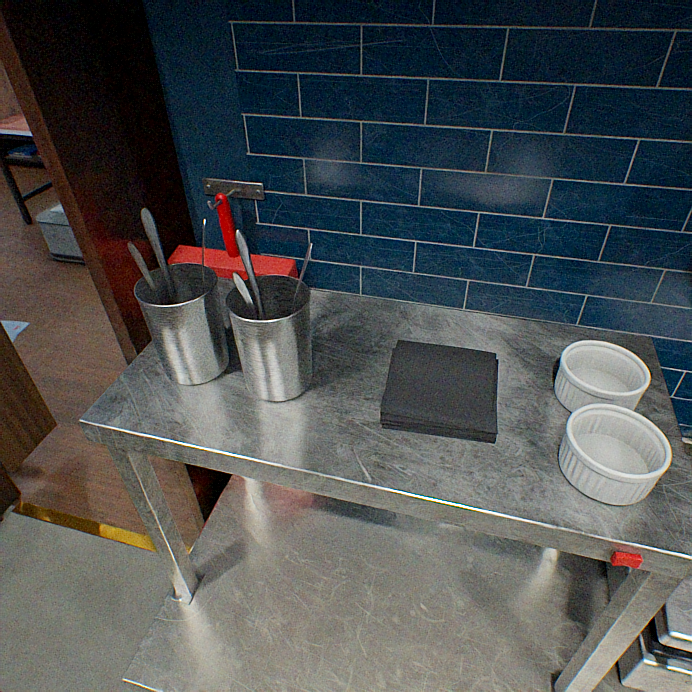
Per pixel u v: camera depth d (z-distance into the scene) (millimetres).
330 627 803
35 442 2090
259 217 949
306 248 963
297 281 562
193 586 845
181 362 579
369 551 901
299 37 743
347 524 943
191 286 612
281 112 817
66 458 2228
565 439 490
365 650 776
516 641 783
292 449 527
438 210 846
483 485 489
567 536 455
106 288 865
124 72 831
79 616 1705
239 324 516
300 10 721
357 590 848
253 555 899
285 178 886
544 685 736
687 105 666
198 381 601
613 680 740
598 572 865
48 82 695
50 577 1811
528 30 663
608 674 746
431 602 831
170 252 1016
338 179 861
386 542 914
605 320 886
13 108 3831
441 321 697
